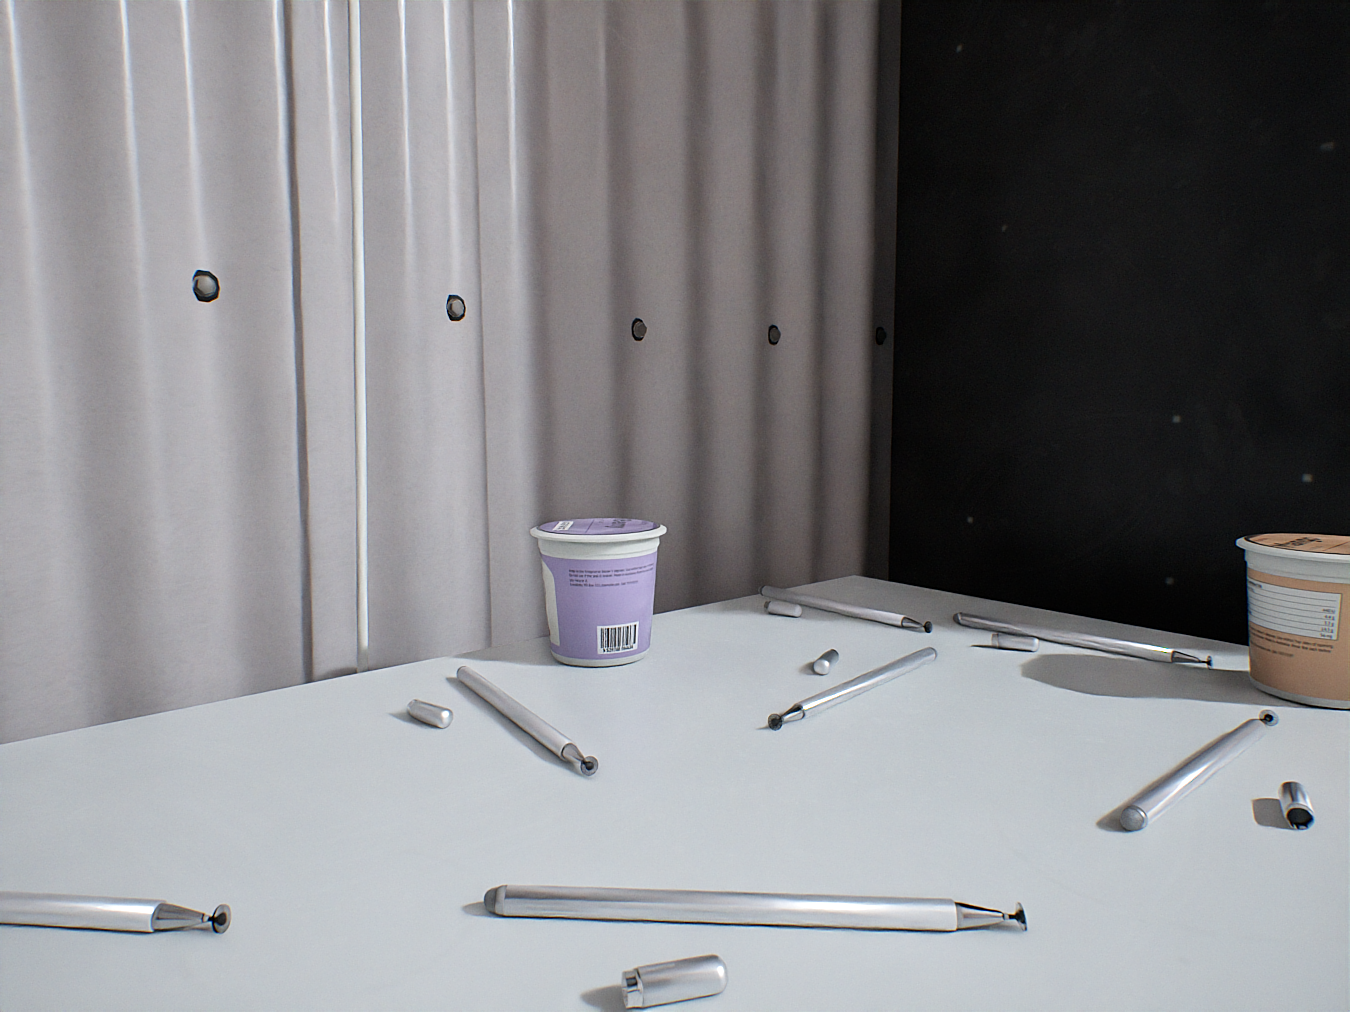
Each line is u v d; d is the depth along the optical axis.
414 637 0.596
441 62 0.589
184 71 0.496
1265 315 0.611
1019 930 0.242
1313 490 0.598
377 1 0.548
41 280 0.464
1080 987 0.218
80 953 0.233
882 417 0.918
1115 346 0.688
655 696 0.434
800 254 0.806
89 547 0.485
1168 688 0.443
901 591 0.669
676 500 0.733
